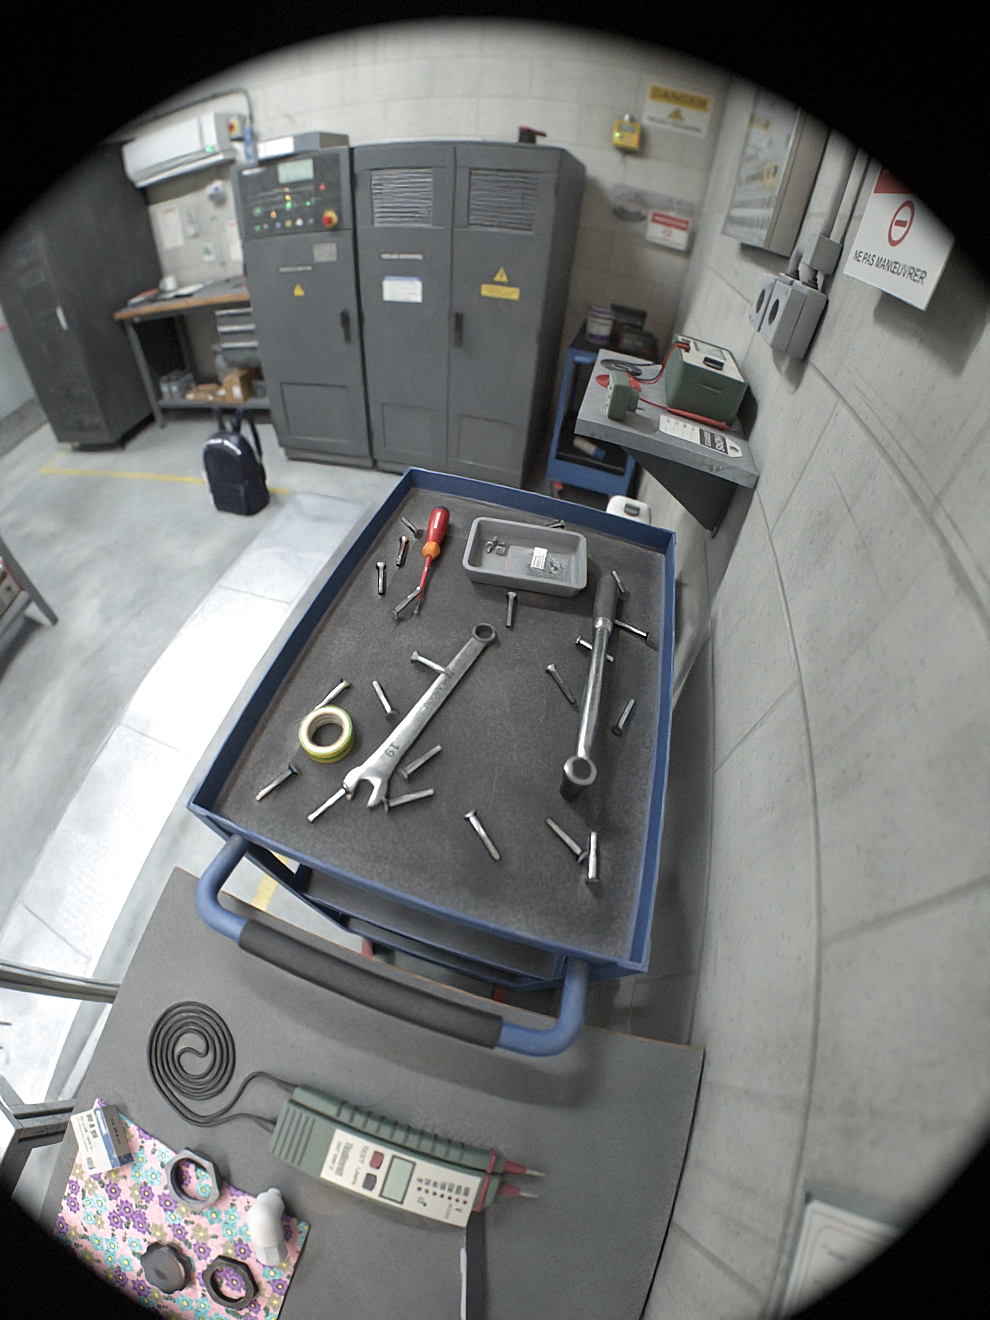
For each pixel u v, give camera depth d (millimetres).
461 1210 266
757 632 535
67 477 2406
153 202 1749
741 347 757
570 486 2354
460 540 667
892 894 220
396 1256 255
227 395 2451
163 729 1444
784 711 428
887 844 238
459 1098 337
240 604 1768
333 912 930
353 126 1416
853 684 318
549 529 647
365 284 1523
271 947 340
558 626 586
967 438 196
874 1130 155
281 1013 363
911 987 178
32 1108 322
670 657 534
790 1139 212
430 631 569
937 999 157
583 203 1576
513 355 1647
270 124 1401
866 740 288
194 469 2363
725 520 742
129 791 1313
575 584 587
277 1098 322
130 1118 286
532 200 1150
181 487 2257
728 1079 313
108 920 1091
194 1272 216
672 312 1879
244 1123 305
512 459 2039
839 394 377
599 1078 349
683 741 731
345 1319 216
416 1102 333
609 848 437
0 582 1416
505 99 1234
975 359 177
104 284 1808
